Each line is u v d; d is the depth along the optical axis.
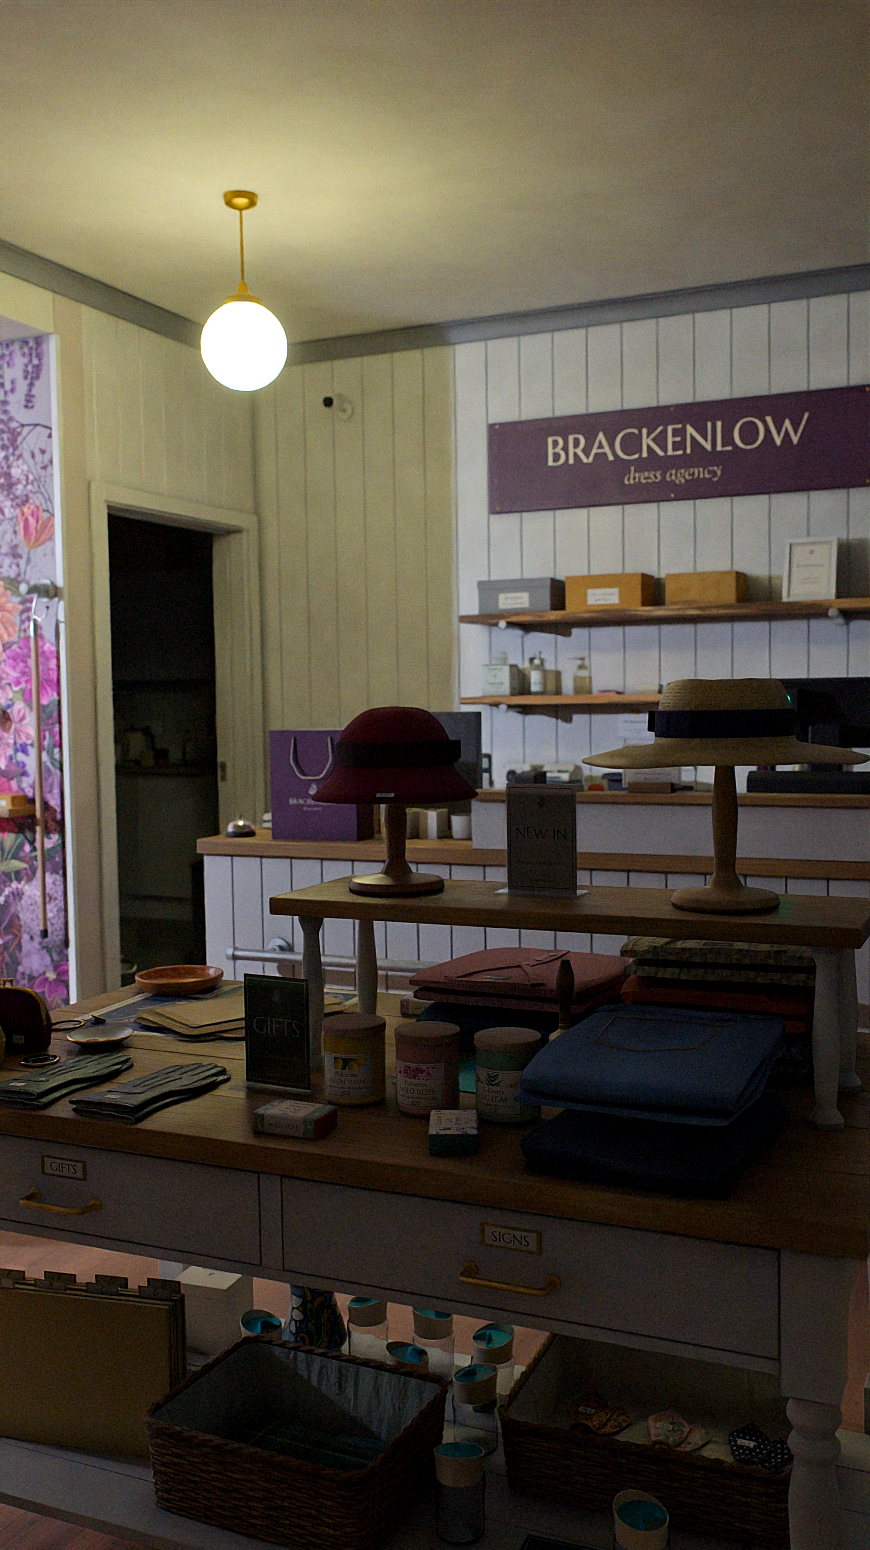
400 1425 2.000
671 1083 1.437
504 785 5.510
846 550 4.949
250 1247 1.675
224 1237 1.690
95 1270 3.144
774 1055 1.623
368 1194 1.602
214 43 3.113
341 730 3.672
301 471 5.845
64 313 4.783
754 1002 1.837
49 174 3.872
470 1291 1.555
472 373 5.499
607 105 3.477
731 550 5.119
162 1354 2.004
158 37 3.081
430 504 5.608
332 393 5.614
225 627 5.900
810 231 4.460
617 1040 1.605
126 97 3.385
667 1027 1.650
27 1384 2.068
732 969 1.865
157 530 8.252
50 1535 2.148
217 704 5.954
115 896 5.045
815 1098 1.662
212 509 5.605
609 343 5.261
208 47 3.132
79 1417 2.047
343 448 5.756
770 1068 1.578
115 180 3.925
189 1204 1.708
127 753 8.382
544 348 5.369
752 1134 1.532
